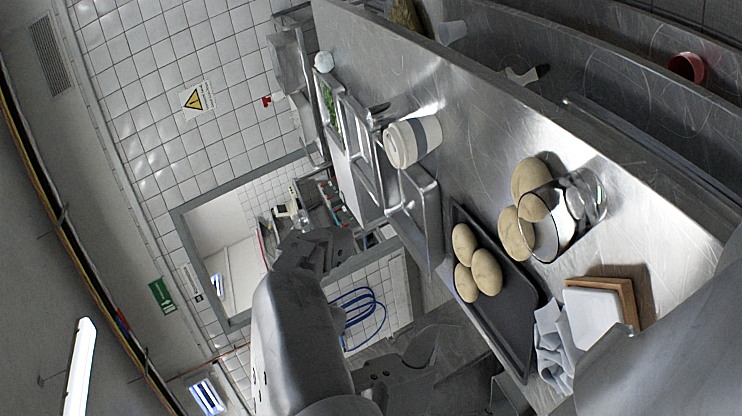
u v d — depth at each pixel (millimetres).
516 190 618
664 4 1010
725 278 72
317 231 281
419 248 1208
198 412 4016
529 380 846
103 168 2686
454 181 935
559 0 1232
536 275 713
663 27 882
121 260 3022
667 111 675
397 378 204
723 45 728
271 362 178
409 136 883
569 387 636
